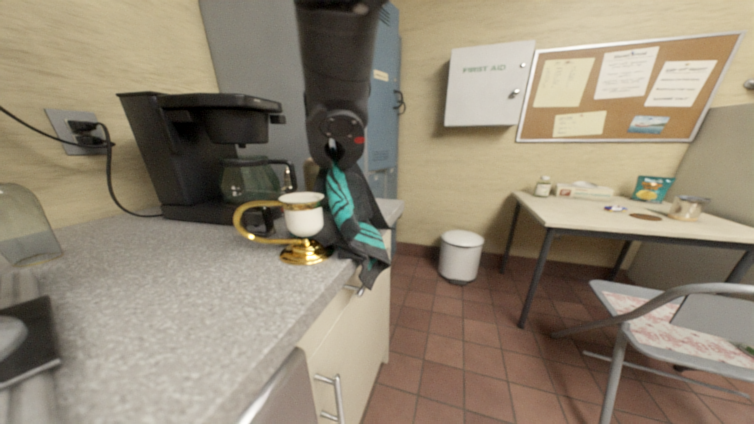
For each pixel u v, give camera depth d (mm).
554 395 862
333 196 340
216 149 566
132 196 608
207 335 221
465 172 1534
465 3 1222
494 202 1551
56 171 488
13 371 165
